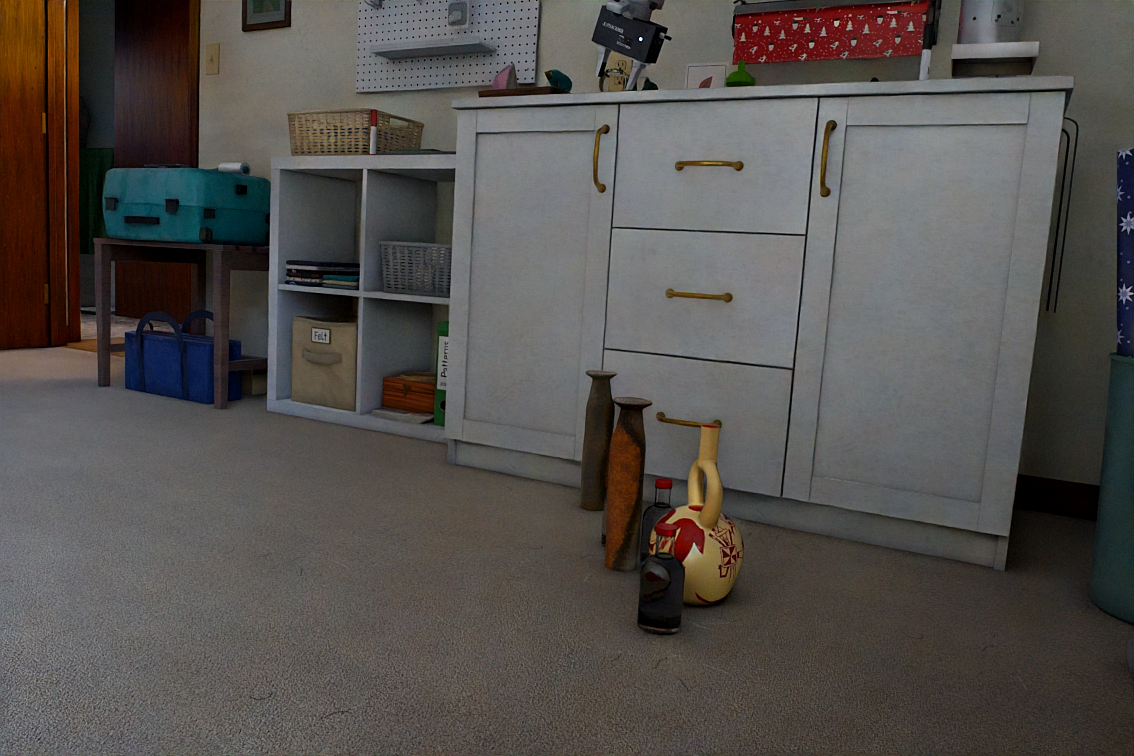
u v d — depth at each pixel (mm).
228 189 2688
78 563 1356
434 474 2055
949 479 1607
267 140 3112
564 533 1665
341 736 919
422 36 2727
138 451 2098
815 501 1722
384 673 1065
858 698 1071
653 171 1820
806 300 1695
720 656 1169
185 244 2690
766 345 1741
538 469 2059
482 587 1366
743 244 1744
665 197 1813
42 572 1309
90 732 893
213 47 3193
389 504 1787
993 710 1057
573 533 1669
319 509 1722
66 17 3935
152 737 892
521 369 2028
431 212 2740
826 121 1646
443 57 2697
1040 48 1955
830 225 1660
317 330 2616
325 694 1005
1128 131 1889
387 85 2809
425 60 2730
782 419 1739
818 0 2055
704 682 1092
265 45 3076
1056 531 1872
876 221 1627
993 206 1531
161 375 2849
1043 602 1437
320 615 1223
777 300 1722
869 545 1700
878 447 1663
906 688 1104
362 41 2842
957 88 1523
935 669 1163
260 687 1011
